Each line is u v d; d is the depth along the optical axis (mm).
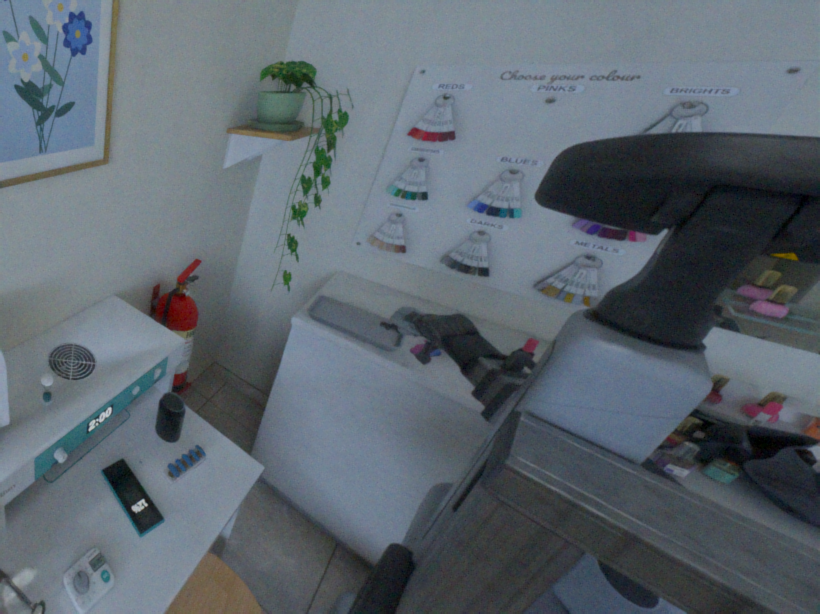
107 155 926
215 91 1180
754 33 743
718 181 315
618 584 448
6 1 645
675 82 810
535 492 348
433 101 1112
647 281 360
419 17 1108
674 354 347
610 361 360
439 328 788
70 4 729
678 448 693
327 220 1426
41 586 668
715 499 666
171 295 1206
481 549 393
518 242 1042
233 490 815
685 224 338
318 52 1327
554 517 341
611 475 348
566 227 970
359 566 1241
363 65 1236
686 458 685
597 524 320
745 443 671
